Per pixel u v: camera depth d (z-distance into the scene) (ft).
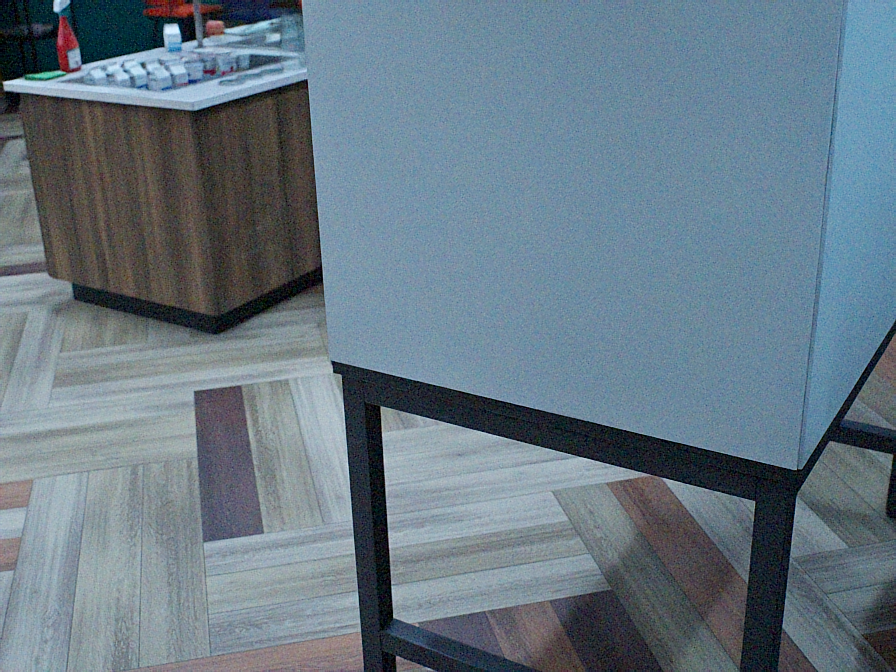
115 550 9.283
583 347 5.463
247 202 13.144
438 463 10.445
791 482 5.149
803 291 4.781
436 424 11.158
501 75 5.178
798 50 4.443
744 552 8.966
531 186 5.301
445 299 5.801
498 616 8.325
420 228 5.726
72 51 13.881
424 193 5.637
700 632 8.071
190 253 12.953
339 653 7.994
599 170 5.087
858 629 8.031
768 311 4.897
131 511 9.837
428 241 5.729
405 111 5.525
